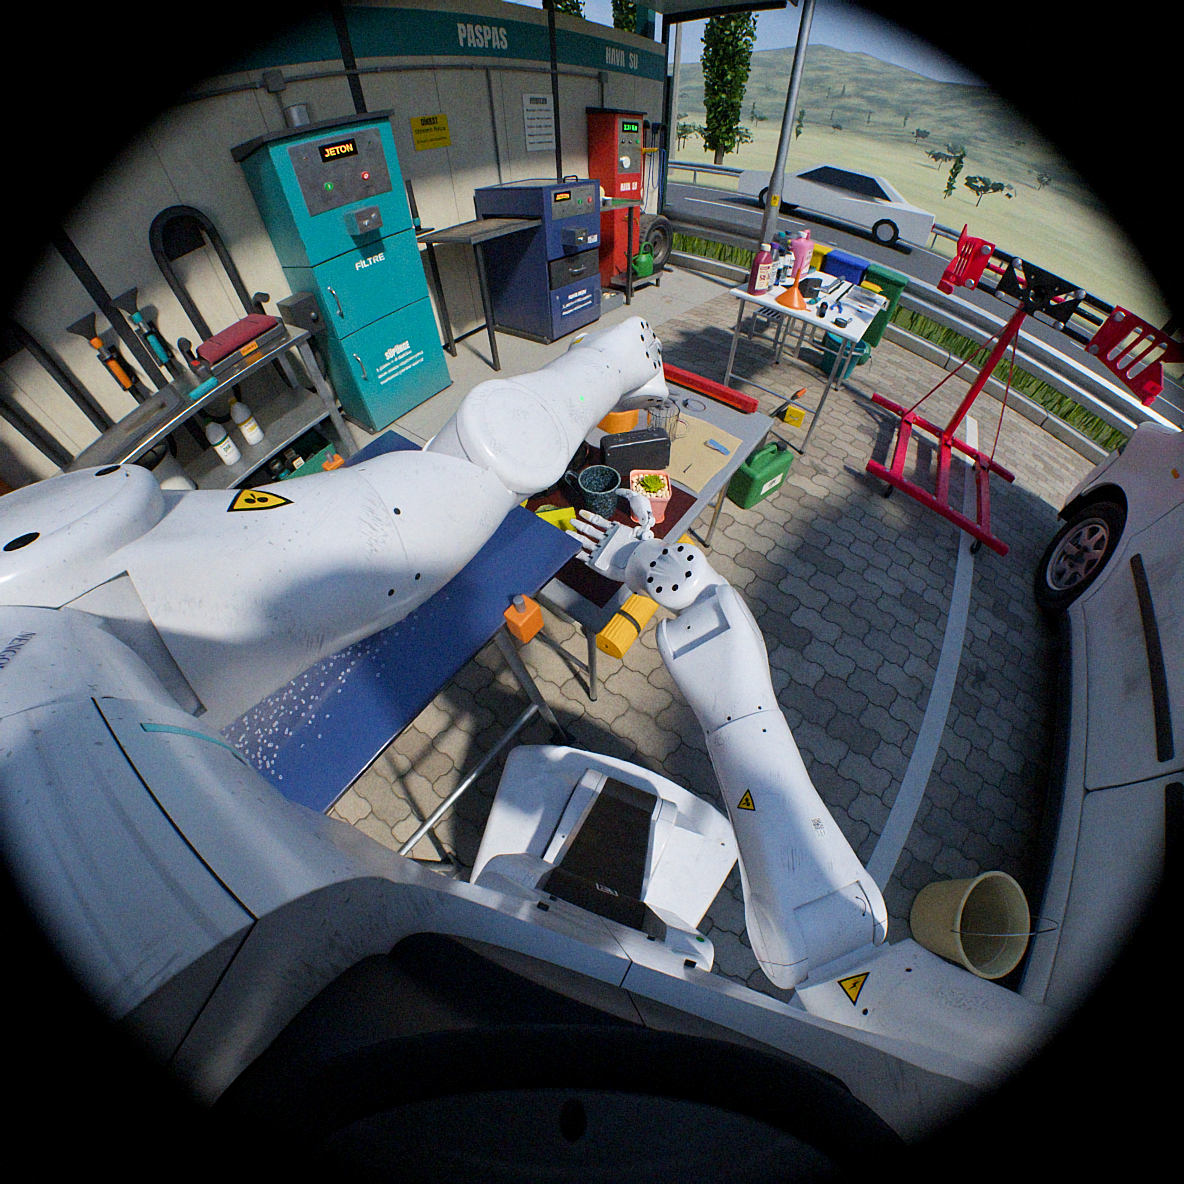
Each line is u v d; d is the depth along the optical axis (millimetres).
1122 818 547
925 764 1121
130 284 939
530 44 1380
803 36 1340
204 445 1610
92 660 62
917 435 2099
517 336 2659
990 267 1222
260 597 134
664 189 3088
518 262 2175
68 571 69
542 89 1653
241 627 128
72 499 81
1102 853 549
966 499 1803
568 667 1373
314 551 155
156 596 96
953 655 1328
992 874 704
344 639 182
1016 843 919
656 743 1233
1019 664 1280
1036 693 1203
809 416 2129
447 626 536
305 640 158
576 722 1275
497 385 263
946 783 1077
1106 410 1852
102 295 875
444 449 266
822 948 212
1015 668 1273
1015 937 620
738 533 1659
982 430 2212
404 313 1774
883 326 2588
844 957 211
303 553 151
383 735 458
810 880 246
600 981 95
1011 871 873
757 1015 85
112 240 798
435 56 1164
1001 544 1470
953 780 1078
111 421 1148
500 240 2104
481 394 251
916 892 904
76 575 71
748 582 1533
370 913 63
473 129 1603
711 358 2461
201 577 111
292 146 882
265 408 1648
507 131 1743
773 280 1500
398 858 100
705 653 399
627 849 542
